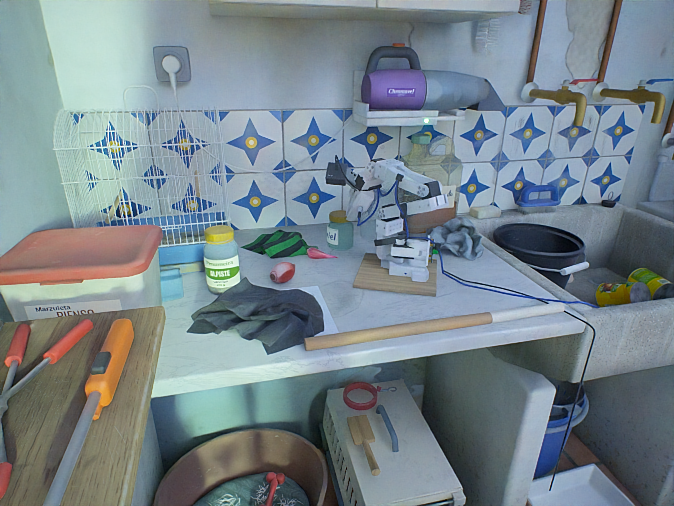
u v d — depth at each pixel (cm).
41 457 33.5
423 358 154.6
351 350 71.1
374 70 104.2
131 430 36.0
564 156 135.1
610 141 136.8
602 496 141.1
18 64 78.7
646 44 128.2
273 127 110.9
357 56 110.3
